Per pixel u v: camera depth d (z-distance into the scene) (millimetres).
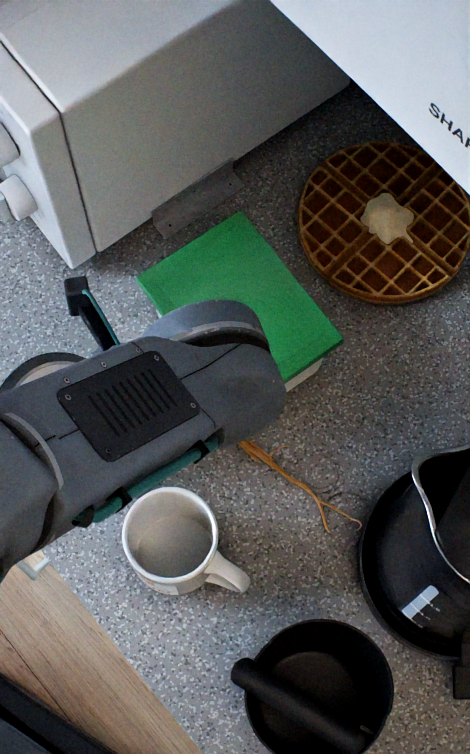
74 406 547
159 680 954
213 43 900
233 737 937
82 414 547
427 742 936
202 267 1000
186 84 926
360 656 901
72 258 1048
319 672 952
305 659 956
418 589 860
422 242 1080
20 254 1092
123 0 873
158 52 858
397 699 949
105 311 1072
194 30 866
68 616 1864
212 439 634
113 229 1054
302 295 992
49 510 503
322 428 1033
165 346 633
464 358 1058
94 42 858
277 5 575
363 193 1099
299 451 1026
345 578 986
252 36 932
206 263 1001
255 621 972
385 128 1144
